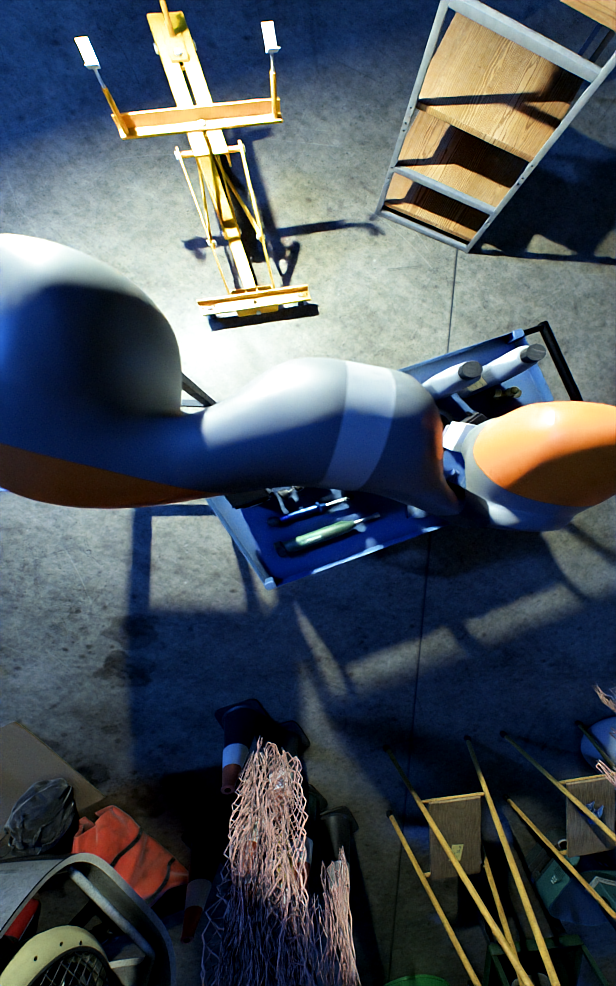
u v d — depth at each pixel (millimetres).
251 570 1722
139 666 1726
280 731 1822
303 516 845
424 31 1492
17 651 1655
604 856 2001
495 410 860
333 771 1916
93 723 1740
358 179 1541
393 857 2032
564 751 2060
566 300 1708
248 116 1049
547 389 836
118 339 197
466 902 2131
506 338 832
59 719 1719
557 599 1921
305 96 1478
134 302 207
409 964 2148
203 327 1555
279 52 1447
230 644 1760
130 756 1783
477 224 1557
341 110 1499
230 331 1568
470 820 1629
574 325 1729
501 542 1841
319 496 842
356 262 1585
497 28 873
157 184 1464
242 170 1490
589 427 237
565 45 1557
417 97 1072
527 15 1526
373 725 1905
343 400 215
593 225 1674
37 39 1358
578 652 1980
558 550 1882
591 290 1715
